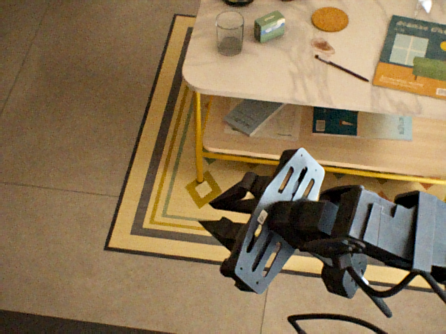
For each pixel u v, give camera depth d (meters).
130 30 3.090
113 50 3.027
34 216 2.584
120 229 2.547
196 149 2.541
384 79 2.319
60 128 2.801
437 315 2.368
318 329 2.344
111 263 2.479
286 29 2.452
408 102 2.273
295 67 2.357
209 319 2.365
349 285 0.910
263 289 0.877
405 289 2.420
